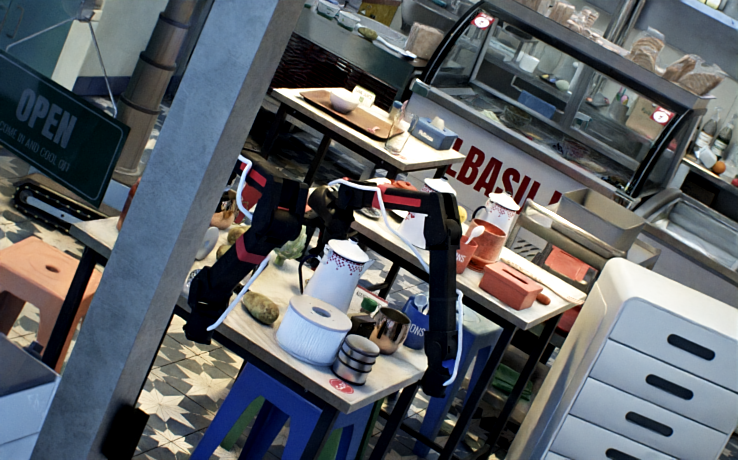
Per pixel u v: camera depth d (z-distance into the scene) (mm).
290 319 3278
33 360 2434
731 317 4725
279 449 4549
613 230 5157
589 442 4602
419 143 5741
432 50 7409
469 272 4437
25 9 5649
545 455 4625
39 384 2400
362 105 5930
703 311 4637
